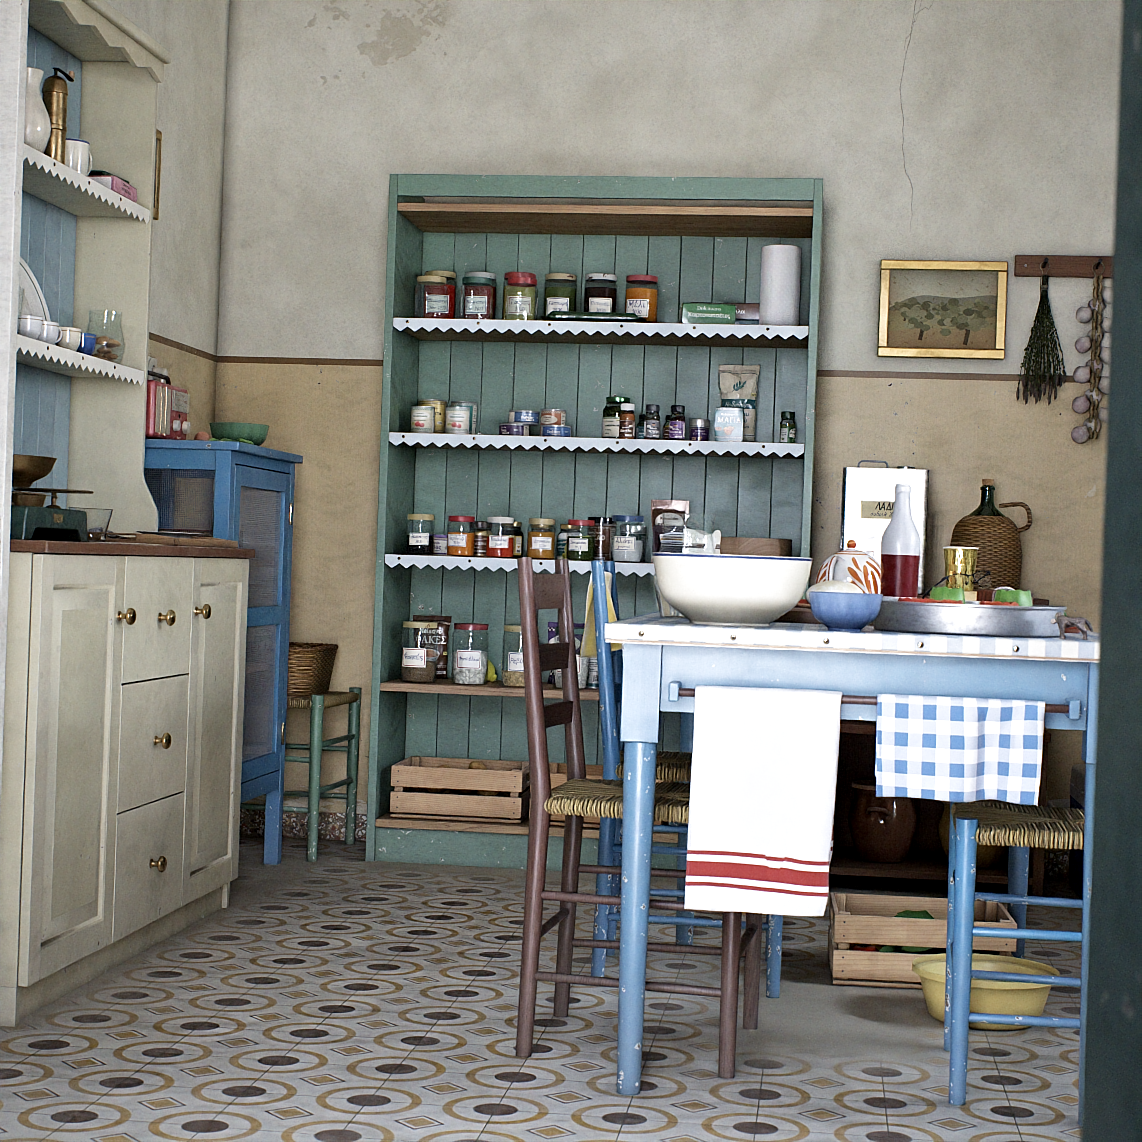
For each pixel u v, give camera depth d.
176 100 5.616
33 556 3.545
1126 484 0.942
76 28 4.541
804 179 5.456
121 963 4.116
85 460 4.844
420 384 5.967
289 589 5.511
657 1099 3.219
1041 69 5.757
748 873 3.162
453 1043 3.542
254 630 5.231
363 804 6.008
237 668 4.751
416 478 5.968
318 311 6.030
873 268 5.817
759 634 3.169
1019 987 3.753
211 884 4.602
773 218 5.516
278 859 5.498
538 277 5.922
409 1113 3.086
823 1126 3.096
